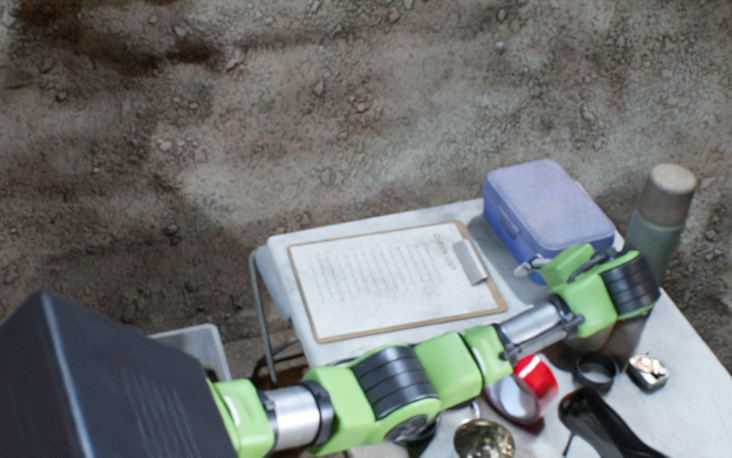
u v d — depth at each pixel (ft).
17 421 1.513
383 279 5.059
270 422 2.942
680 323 4.925
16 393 1.547
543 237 4.924
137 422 1.563
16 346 1.602
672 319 4.945
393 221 5.437
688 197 4.407
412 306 4.918
